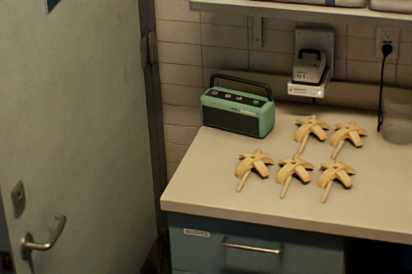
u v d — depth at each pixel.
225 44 3.093
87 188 2.734
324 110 3.048
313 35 2.954
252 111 2.876
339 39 2.969
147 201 3.319
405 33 2.895
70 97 2.549
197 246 2.743
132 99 3.059
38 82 2.338
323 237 2.600
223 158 2.832
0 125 2.155
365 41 2.947
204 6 2.695
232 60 3.115
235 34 3.064
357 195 2.642
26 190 2.324
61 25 2.445
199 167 2.796
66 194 2.582
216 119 2.953
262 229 2.646
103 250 2.915
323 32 2.940
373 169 2.749
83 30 2.596
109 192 2.923
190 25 3.095
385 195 2.636
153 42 3.148
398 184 2.678
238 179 2.735
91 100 2.703
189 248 2.756
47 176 2.444
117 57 2.884
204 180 2.738
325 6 2.634
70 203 2.616
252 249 2.640
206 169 2.786
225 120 2.938
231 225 2.670
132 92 3.053
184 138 3.321
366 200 2.620
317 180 2.713
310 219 2.558
